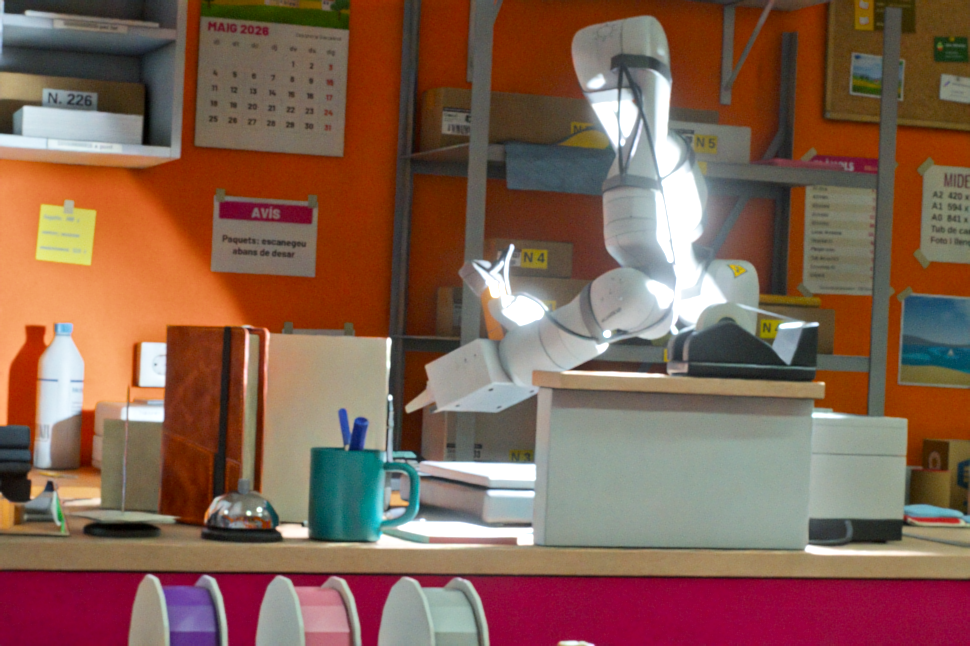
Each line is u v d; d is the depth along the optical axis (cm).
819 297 491.5
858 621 258.1
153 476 270.8
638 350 428.5
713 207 482.8
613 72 272.4
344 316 455.5
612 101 275.6
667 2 478.8
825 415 272.5
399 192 457.3
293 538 243.8
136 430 270.7
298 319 452.3
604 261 474.4
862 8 493.3
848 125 493.5
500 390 274.7
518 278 428.3
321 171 453.7
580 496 248.7
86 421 438.3
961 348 503.4
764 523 256.2
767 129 486.9
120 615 229.7
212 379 252.5
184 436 255.5
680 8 479.9
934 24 499.5
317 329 453.6
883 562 258.7
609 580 247.7
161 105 417.9
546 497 247.5
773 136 487.4
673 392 249.8
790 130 484.4
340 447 248.7
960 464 486.9
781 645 254.9
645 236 265.9
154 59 425.9
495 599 243.3
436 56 461.7
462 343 416.3
